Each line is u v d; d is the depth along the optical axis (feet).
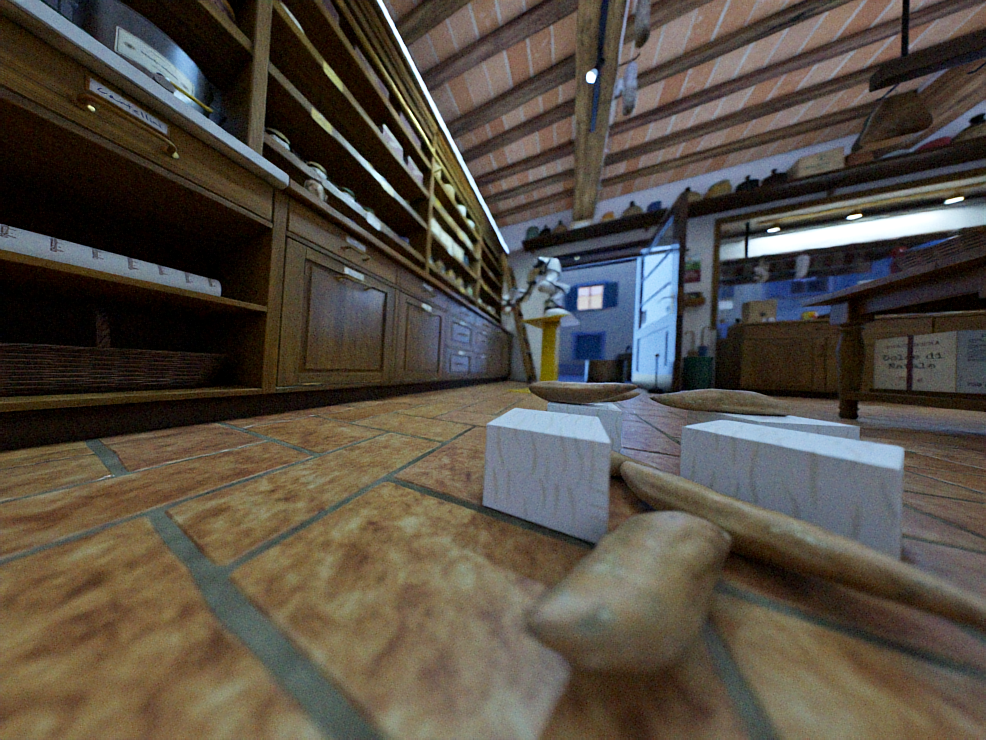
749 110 5.614
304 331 2.190
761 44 4.548
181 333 2.356
